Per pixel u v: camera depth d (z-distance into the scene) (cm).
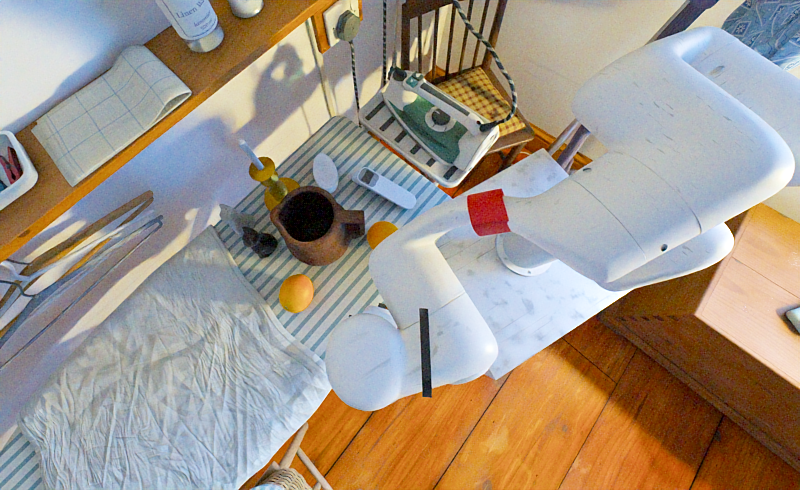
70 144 49.9
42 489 58.9
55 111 53.2
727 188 24.0
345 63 112.5
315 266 71.1
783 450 106.2
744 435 115.6
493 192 32.0
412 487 117.9
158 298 70.7
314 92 109.3
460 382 29.8
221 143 91.2
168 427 60.9
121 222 81.8
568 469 116.1
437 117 75.6
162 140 76.0
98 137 50.3
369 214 74.9
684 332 101.6
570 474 115.5
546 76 133.9
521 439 120.7
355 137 83.9
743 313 89.8
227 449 58.6
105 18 53.4
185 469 58.0
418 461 120.8
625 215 25.8
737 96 30.5
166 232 96.8
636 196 25.7
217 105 81.9
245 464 57.3
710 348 98.1
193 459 58.5
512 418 123.5
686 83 26.1
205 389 63.0
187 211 98.1
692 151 24.9
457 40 154.6
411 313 31.3
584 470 115.6
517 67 141.0
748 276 93.5
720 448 114.8
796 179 29.4
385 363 29.4
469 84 129.0
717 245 41.3
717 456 114.0
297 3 60.7
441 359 29.1
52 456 60.5
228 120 87.8
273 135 106.9
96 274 86.2
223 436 59.5
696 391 117.4
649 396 122.6
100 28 53.7
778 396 91.6
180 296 70.8
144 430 61.0
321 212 73.4
